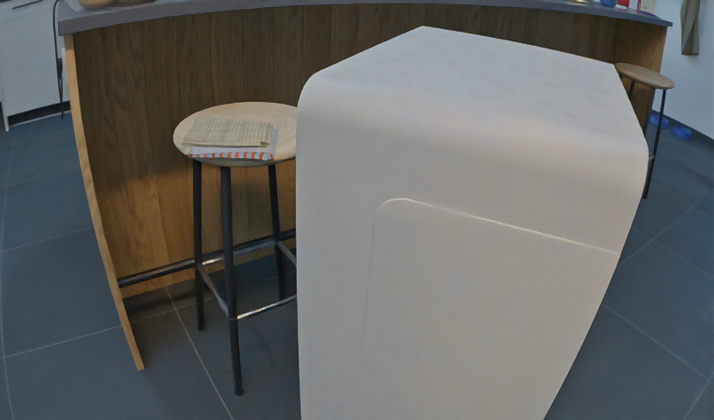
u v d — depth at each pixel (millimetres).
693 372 1226
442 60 659
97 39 1058
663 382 1208
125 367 1182
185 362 1232
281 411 1128
